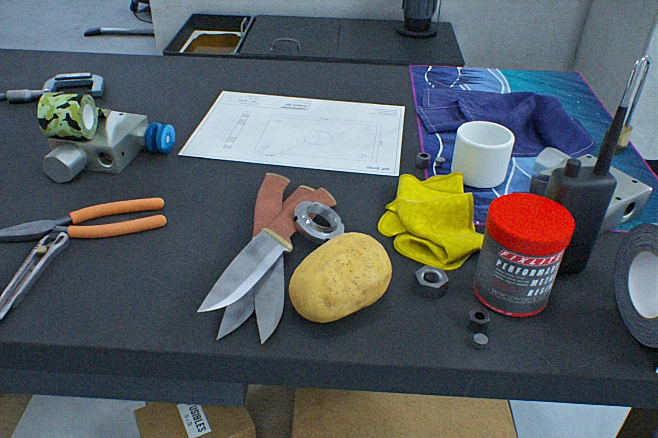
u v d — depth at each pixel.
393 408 0.973
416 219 0.648
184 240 0.646
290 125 0.872
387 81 1.014
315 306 0.514
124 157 0.759
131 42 3.444
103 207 0.671
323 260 0.525
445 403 0.983
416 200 0.692
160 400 0.759
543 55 2.561
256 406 1.205
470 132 0.761
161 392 0.749
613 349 0.534
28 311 0.554
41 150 0.796
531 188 0.675
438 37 2.315
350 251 0.529
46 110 0.704
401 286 0.595
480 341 0.526
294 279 0.527
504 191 0.739
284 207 0.688
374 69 1.056
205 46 2.389
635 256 0.540
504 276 0.539
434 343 0.534
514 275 0.533
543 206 0.547
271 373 0.529
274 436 1.150
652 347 0.515
